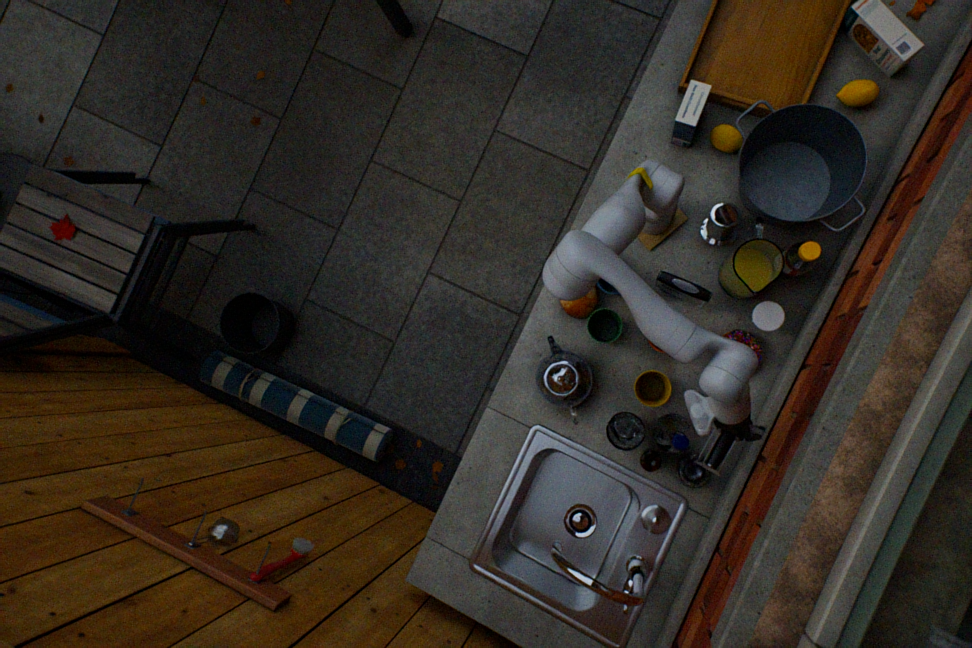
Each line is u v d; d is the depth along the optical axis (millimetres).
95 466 1952
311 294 3018
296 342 3013
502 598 1909
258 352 3035
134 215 2556
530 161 2917
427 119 2993
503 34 2967
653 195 1588
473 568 1921
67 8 3252
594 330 1907
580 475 2067
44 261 2592
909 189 1617
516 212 2912
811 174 1858
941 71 1757
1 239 2618
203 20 3162
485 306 2906
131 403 2529
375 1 3057
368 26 3055
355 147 3031
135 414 2440
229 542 1812
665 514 1852
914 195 1552
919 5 1854
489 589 1915
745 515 1637
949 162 1302
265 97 3102
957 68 1766
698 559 1761
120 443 2160
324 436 2867
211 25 3156
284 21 3110
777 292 1857
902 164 1750
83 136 3208
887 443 1257
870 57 1857
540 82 2932
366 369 2962
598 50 2905
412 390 2928
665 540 1855
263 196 3076
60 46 3247
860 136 1683
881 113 1851
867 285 1552
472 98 2970
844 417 1270
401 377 2938
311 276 3023
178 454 2263
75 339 2914
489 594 1914
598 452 1896
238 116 3114
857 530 1222
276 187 3070
